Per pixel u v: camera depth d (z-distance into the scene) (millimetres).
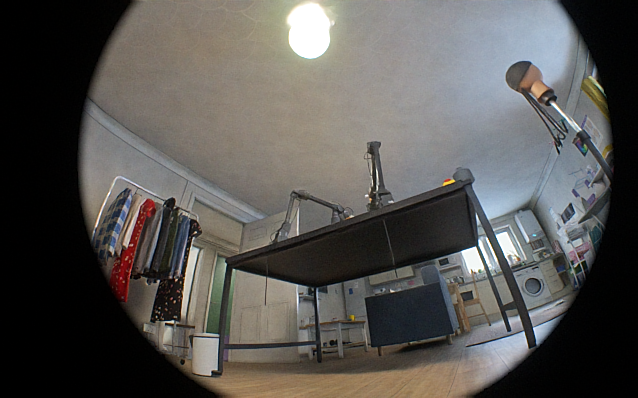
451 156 3492
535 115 2983
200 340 1273
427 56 2196
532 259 4981
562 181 3774
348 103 2532
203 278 4232
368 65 2213
